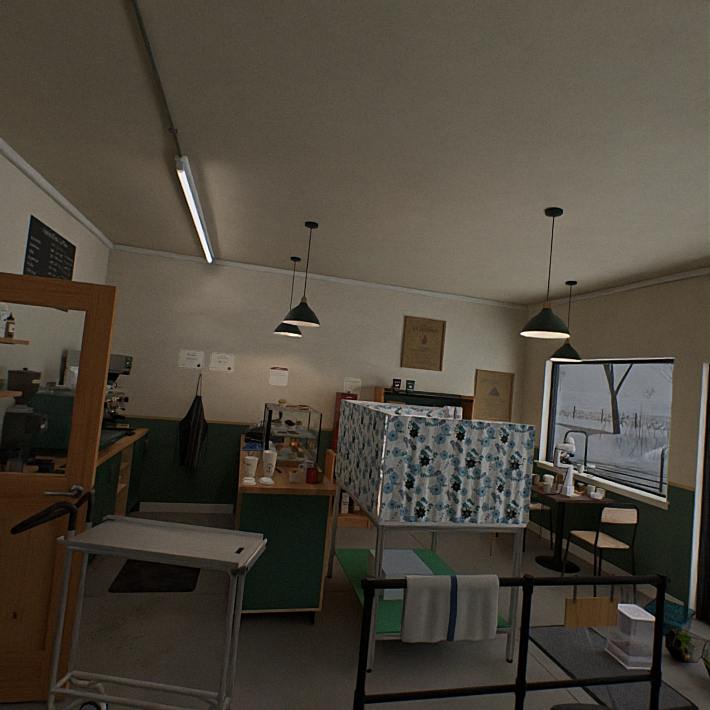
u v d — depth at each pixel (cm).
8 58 195.3
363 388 569.6
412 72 179.8
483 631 174.7
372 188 292.1
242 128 234.1
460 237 370.5
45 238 349.4
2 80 212.0
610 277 446.1
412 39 162.6
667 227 309.5
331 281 561.5
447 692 171.9
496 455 284.9
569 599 189.0
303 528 307.1
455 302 603.4
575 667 286.8
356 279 564.5
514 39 158.1
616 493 454.6
